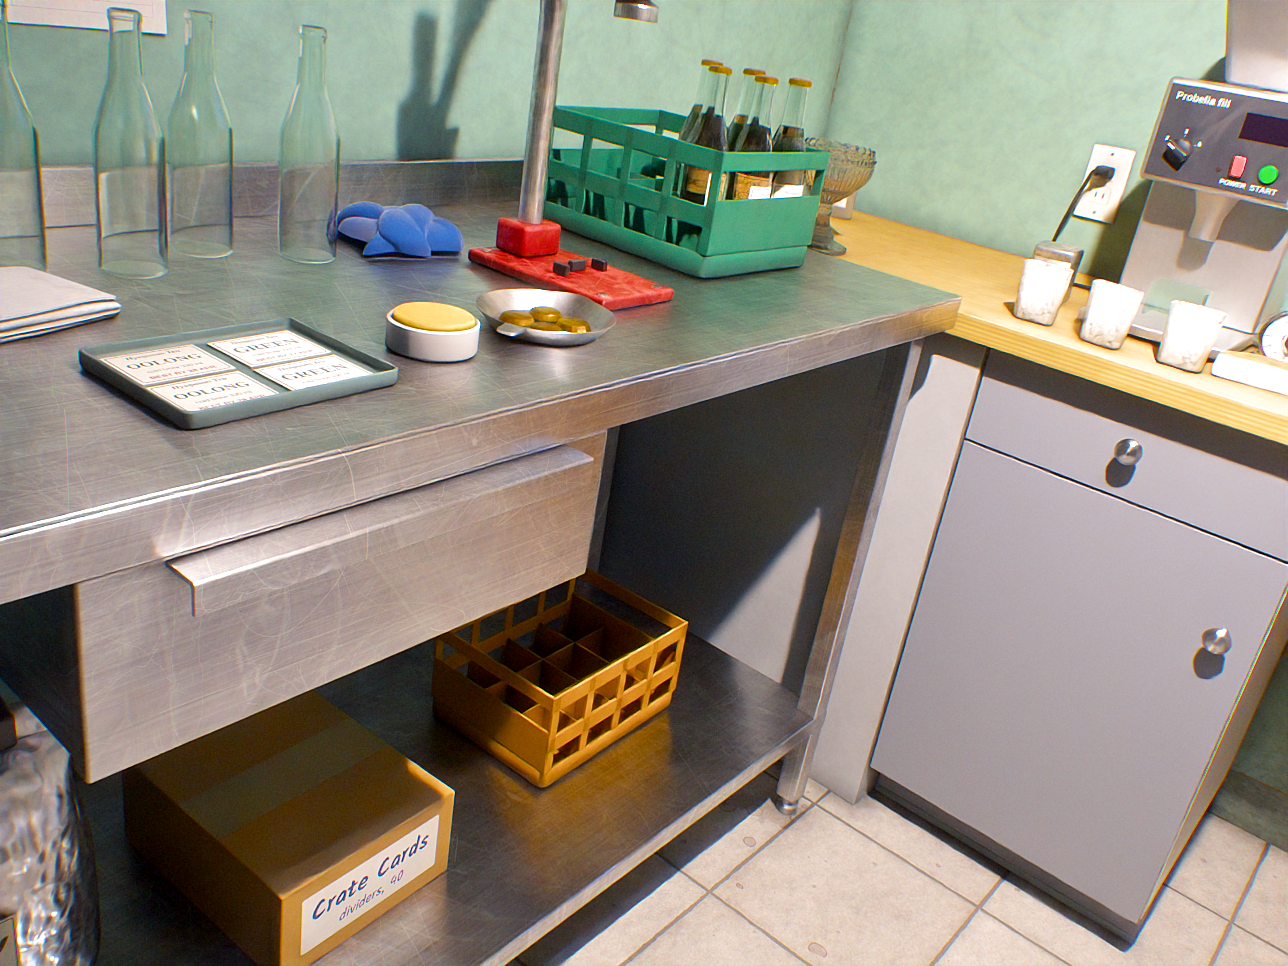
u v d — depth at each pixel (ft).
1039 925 5.511
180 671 2.367
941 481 5.355
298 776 4.158
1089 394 4.826
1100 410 4.810
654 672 5.608
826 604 5.483
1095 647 5.060
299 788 4.101
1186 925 5.668
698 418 6.243
